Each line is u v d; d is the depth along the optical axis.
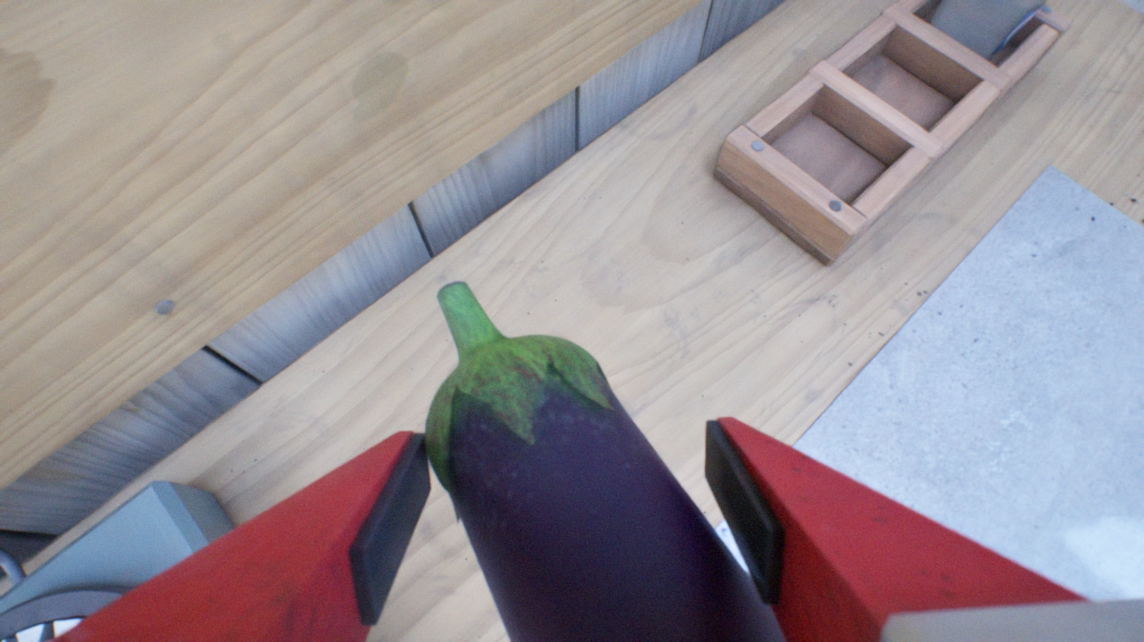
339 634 0.064
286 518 0.069
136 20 0.174
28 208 0.189
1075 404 0.337
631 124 0.415
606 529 0.077
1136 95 0.435
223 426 0.326
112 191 0.205
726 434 0.094
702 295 0.362
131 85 0.186
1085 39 0.458
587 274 0.367
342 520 0.069
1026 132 0.418
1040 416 0.333
